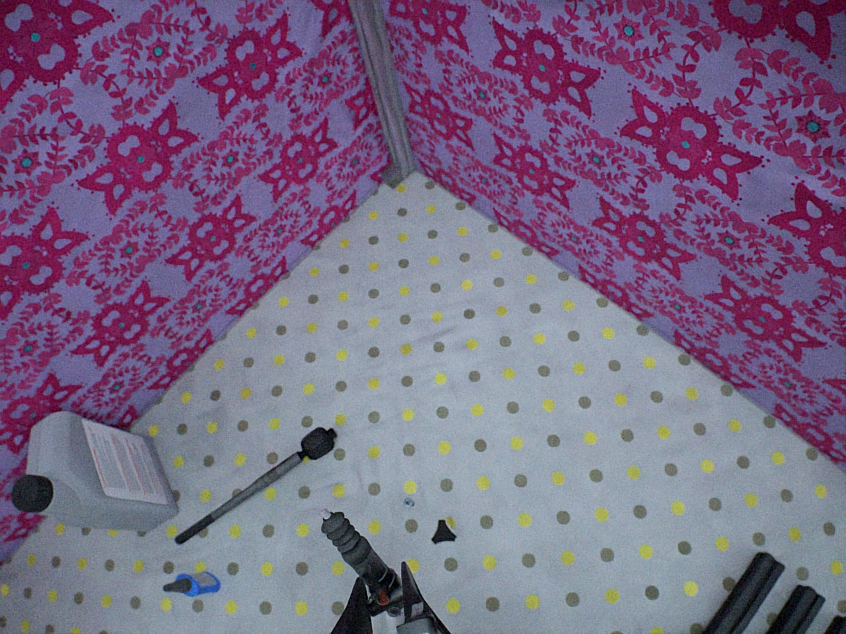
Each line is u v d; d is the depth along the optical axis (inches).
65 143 18.17
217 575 27.23
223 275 29.69
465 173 31.67
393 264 33.48
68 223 20.27
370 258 33.86
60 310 22.43
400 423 29.36
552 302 31.13
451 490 27.62
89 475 22.70
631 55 16.89
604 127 20.49
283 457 29.39
